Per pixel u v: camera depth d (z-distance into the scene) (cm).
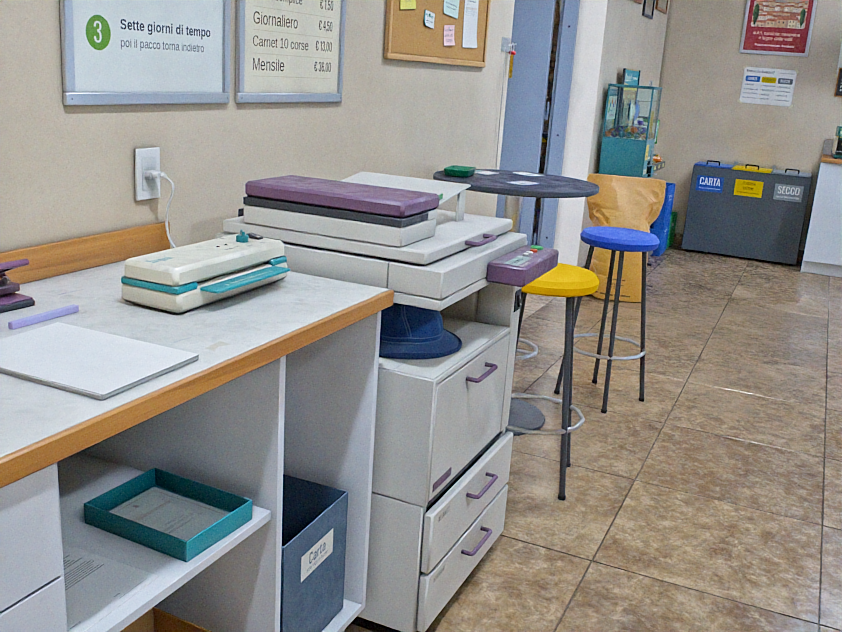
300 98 252.9
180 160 212.3
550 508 287.4
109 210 193.7
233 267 172.6
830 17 696.4
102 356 133.1
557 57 576.0
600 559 258.6
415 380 195.8
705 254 747.8
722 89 742.8
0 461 99.5
